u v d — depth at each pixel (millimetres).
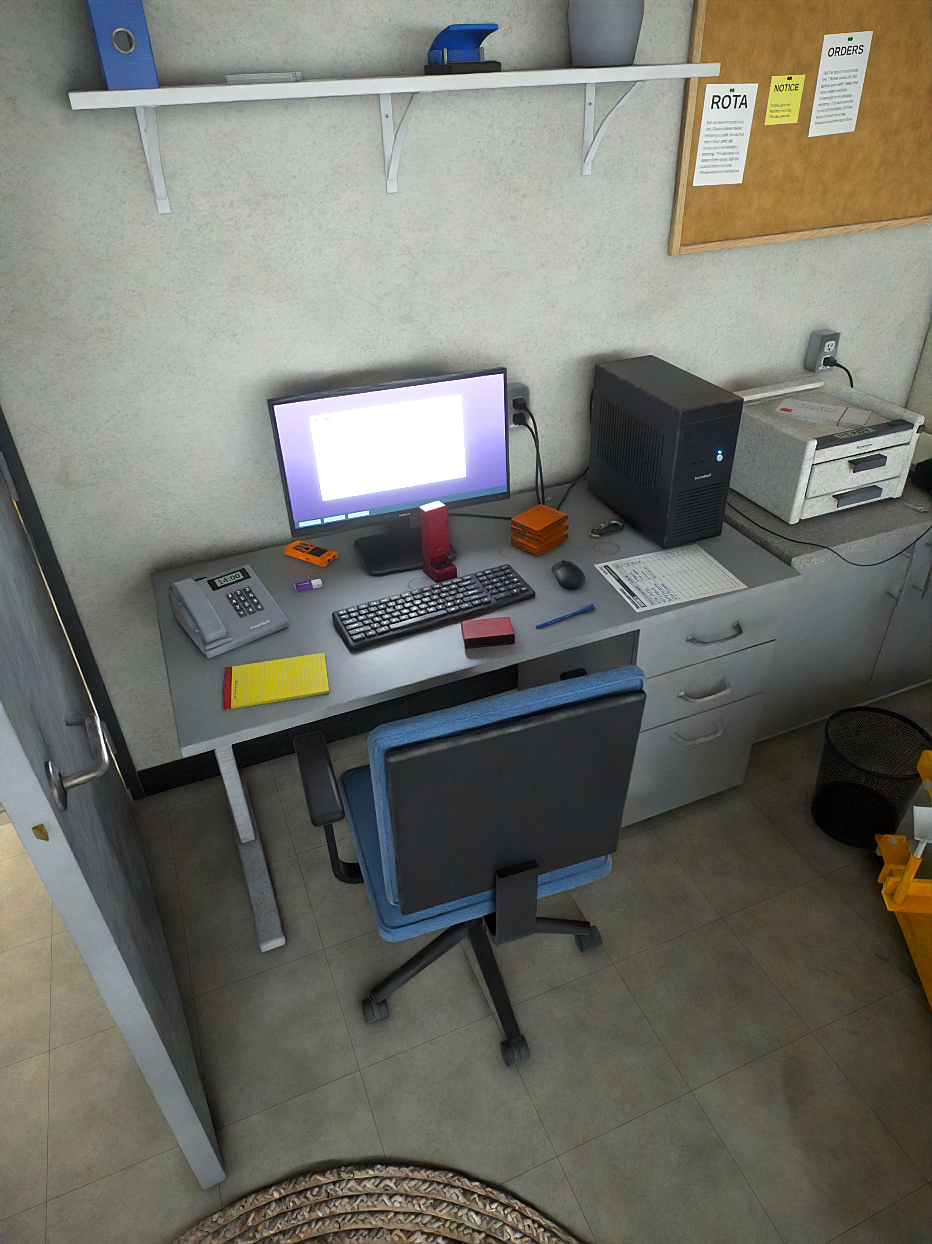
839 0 1891
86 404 1742
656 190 1978
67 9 1402
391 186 1743
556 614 1757
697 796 2212
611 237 1997
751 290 2233
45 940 1966
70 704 1552
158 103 1277
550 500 2212
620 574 1882
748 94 1925
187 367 1781
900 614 2267
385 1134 1583
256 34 1520
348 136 1666
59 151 1499
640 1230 1439
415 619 1724
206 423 1860
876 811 2202
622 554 1959
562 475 2317
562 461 2292
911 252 2375
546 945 1908
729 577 1855
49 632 1611
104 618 2014
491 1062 1689
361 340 1895
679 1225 1443
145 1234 1460
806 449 1922
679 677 1913
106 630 2033
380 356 1933
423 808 1177
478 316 1974
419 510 1921
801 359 2428
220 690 1581
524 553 1979
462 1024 1758
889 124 2111
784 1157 1526
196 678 1615
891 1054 1675
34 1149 1582
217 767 2389
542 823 1301
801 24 1886
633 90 1658
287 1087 1662
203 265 1688
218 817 2271
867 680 2381
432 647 1673
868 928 1916
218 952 1923
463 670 1611
